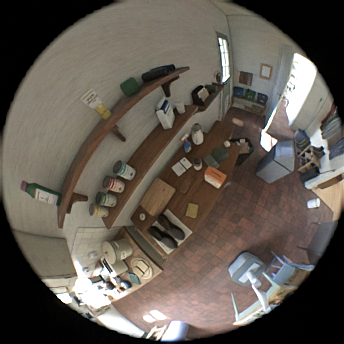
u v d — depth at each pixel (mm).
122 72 269
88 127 297
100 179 456
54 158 201
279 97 700
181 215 690
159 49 286
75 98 185
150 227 649
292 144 536
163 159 877
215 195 669
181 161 884
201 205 674
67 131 221
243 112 1947
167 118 494
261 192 1146
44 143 141
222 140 846
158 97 511
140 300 656
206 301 479
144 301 638
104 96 283
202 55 511
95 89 232
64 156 244
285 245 488
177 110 592
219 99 1318
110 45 129
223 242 1057
